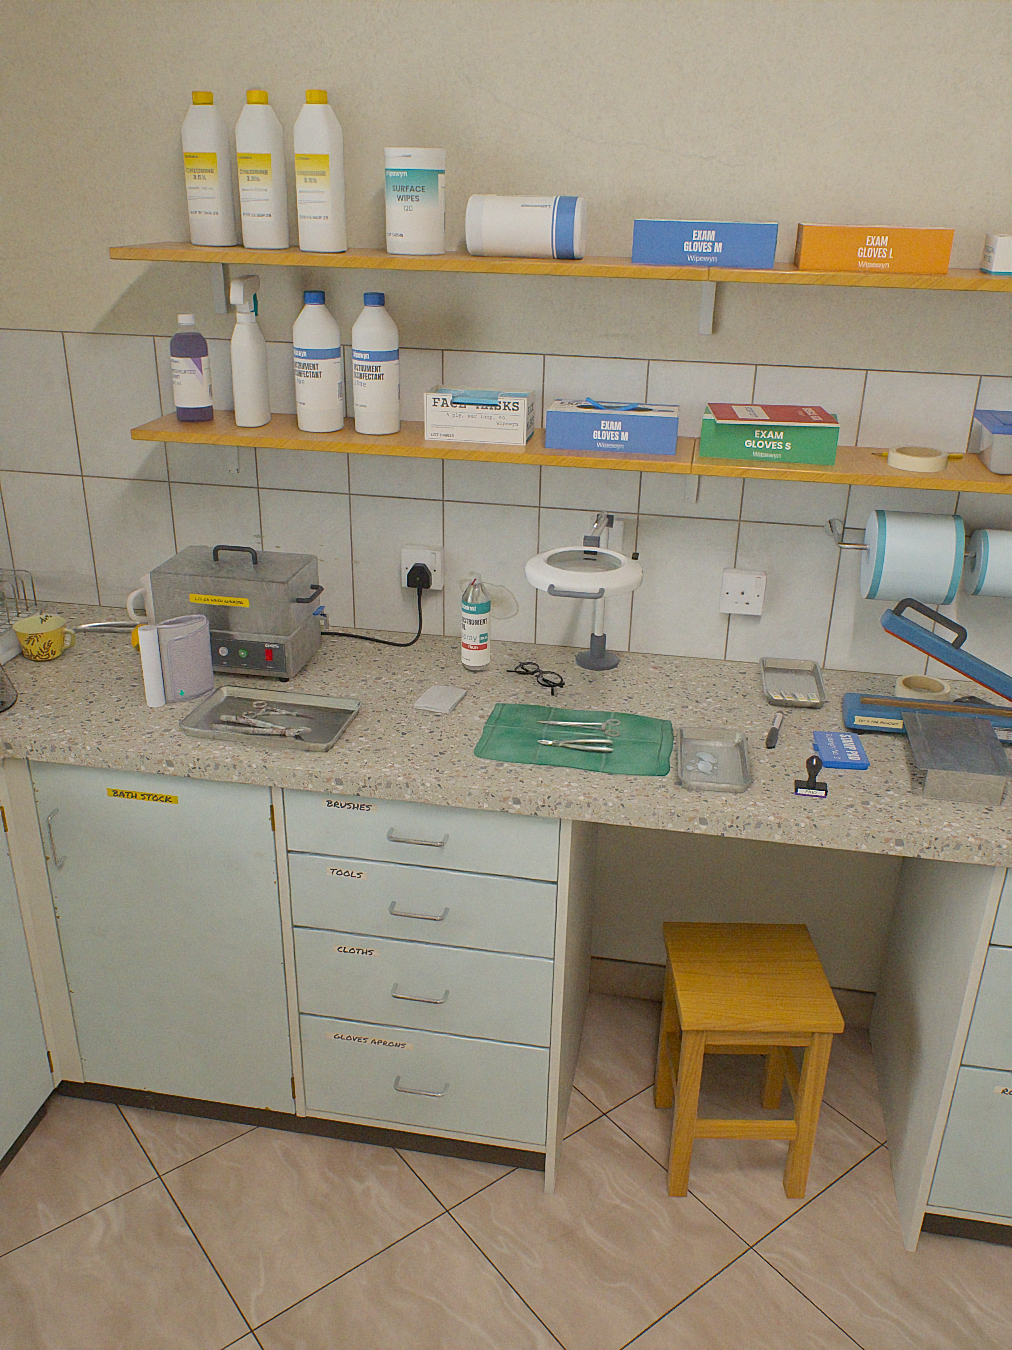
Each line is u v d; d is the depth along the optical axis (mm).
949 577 1979
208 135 1980
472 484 2274
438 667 2266
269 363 2246
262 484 2353
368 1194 2173
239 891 2018
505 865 1898
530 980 1986
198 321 2245
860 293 2014
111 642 2348
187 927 2073
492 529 2304
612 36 1921
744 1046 2334
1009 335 1999
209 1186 2182
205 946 2084
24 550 2516
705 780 1853
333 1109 2197
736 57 1901
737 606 2243
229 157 2024
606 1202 2169
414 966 2019
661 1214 2146
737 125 1941
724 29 1888
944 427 2073
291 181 2107
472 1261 2044
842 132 1918
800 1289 2007
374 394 2072
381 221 2108
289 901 2007
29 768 1993
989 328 2000
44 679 2170
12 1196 2151
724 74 1914
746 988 2068
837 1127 2355
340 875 1963
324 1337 1904
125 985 2159
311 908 2007
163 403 2319
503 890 1919
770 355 2083
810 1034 2028
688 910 2570
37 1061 2194
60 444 2397
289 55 2021
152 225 2185
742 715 2092
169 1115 2344
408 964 2020
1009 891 1753
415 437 2095
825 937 2535
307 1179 2203
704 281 1865
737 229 1836
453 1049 2082
